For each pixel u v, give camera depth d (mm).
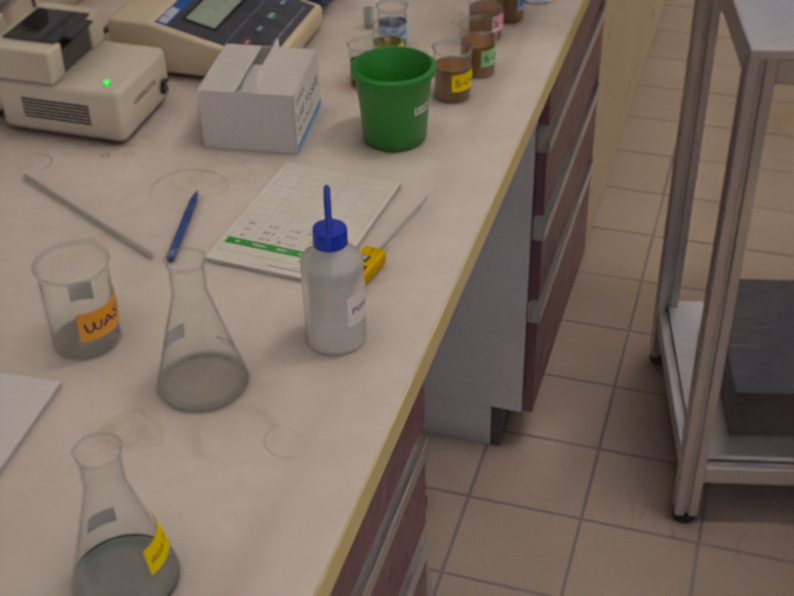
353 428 1146
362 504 1090
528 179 2037
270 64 1554
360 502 1082
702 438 2115
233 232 1395
